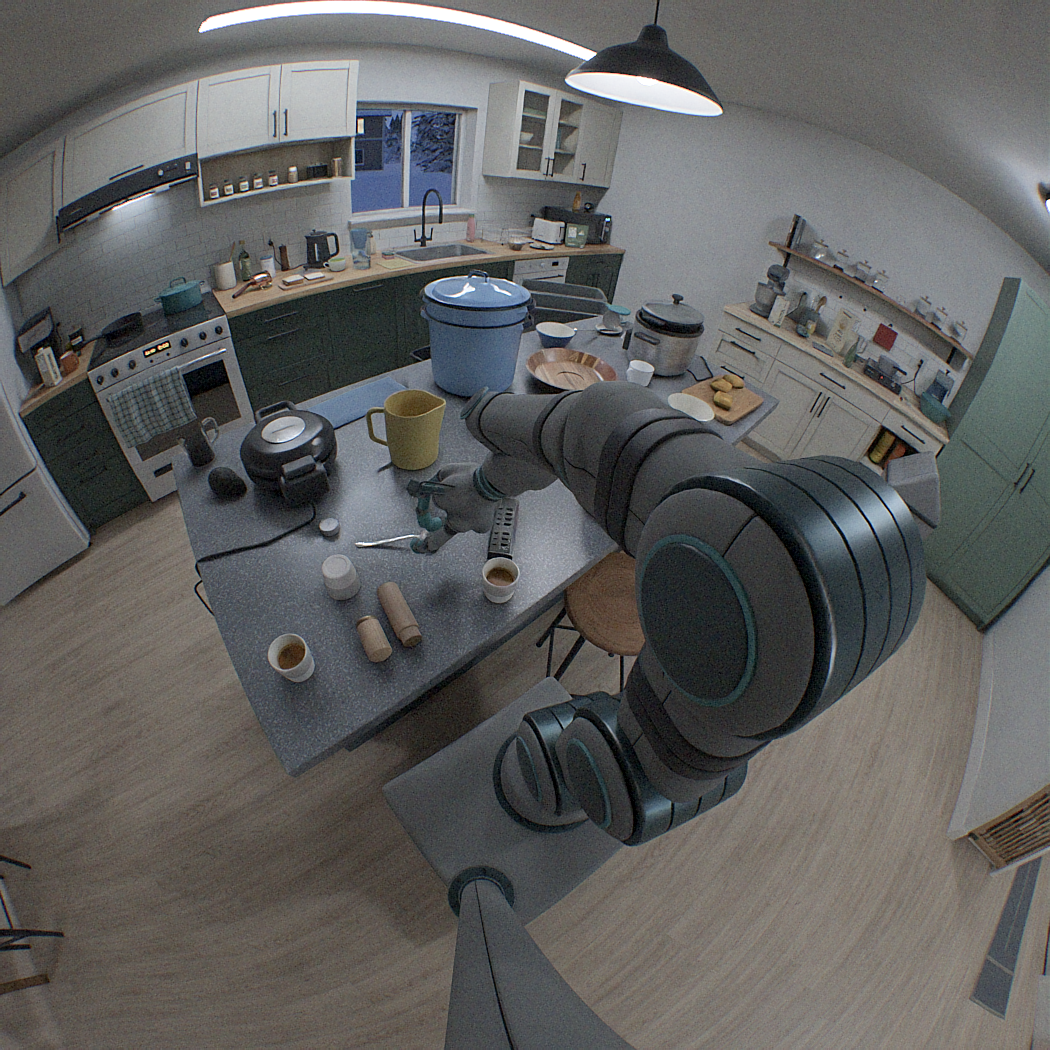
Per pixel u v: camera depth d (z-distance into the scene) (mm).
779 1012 440
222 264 1881
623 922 909
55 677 1083
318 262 2159
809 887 908
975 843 676
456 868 432
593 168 2914
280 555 744
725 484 128
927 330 1850
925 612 1879
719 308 3041
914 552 111
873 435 2087
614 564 1157
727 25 774
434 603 716
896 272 1852
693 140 2406
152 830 841
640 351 1401
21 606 1228
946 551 1887
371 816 1111
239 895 793
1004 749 845
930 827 926
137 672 1261
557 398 289
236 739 1198
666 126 2477
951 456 1700
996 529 1530
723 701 122
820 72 826
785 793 1217
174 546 1739
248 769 1133
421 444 903
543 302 2180
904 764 1221
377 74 1674
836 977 483
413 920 877
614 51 549
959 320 1618
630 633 1004
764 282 2646
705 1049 380
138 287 1602
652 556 153
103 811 791
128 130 815
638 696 209
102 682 1173
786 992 529
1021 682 1015
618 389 236
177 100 899
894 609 104
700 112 728
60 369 1272
